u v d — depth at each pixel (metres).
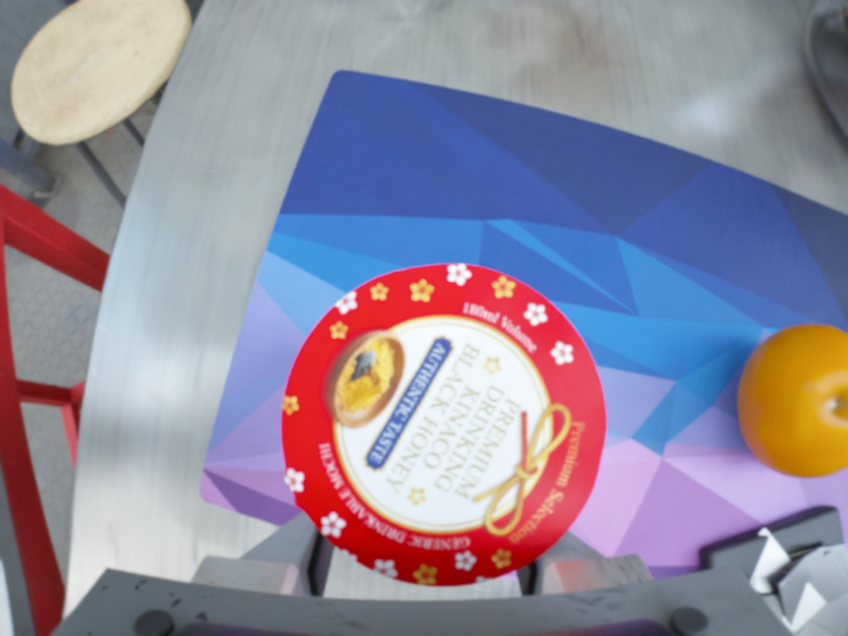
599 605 0.065
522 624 0.062
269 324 0.217
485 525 0.096
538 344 0.106
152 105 1.283
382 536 0.095
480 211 0.232
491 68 0.258
